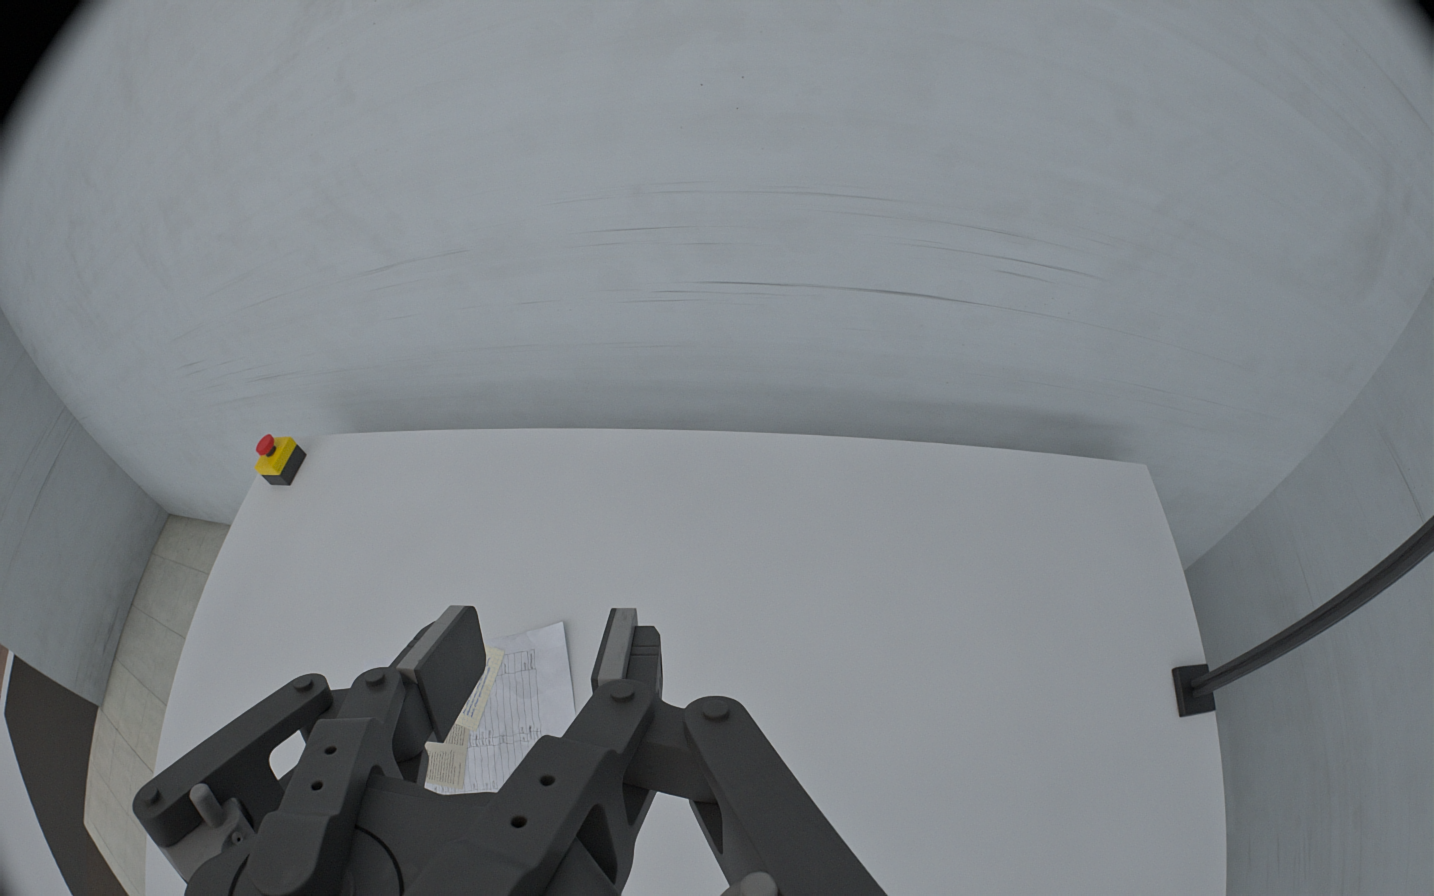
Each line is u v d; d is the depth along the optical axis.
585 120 0.412
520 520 0.595
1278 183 0.289
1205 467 0.728
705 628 0.518
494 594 0.542
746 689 0.483
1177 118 0.294
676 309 0.627
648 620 0.524
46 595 0.675
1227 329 0.488
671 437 0.656
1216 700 0.849
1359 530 0.478
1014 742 0.437
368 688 0.087
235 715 0.438
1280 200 0.305
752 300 0.607
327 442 0.697
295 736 0.435
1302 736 0.547
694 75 0.372
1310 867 0.393
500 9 0.291
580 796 0.064
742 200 0.492
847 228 0.508
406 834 0.056
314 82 0.302
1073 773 0.413
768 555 0.561
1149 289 0.483
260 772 0.062
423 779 0.092
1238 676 0.360
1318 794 0.453
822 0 0.296
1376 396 0.415
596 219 0.518
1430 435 0.287
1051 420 0.711
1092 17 0.242
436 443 0.674
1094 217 0.429
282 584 0.550
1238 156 0.292
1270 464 0.677
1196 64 0.232
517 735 0.457
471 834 0.054
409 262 0.556
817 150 0.433
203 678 0.460
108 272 0.399
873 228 0.503
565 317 0.645
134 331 0.564
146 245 0.397
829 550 0.562
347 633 0.513
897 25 0.307
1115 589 0.517
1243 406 0.588
